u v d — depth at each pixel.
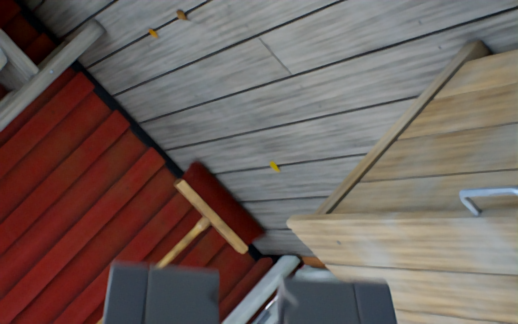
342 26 2.254
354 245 1.692
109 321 0.141
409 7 2.024
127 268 0.151
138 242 3.720
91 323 3.668
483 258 1.398
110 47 3.363
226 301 3.737
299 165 3.005
